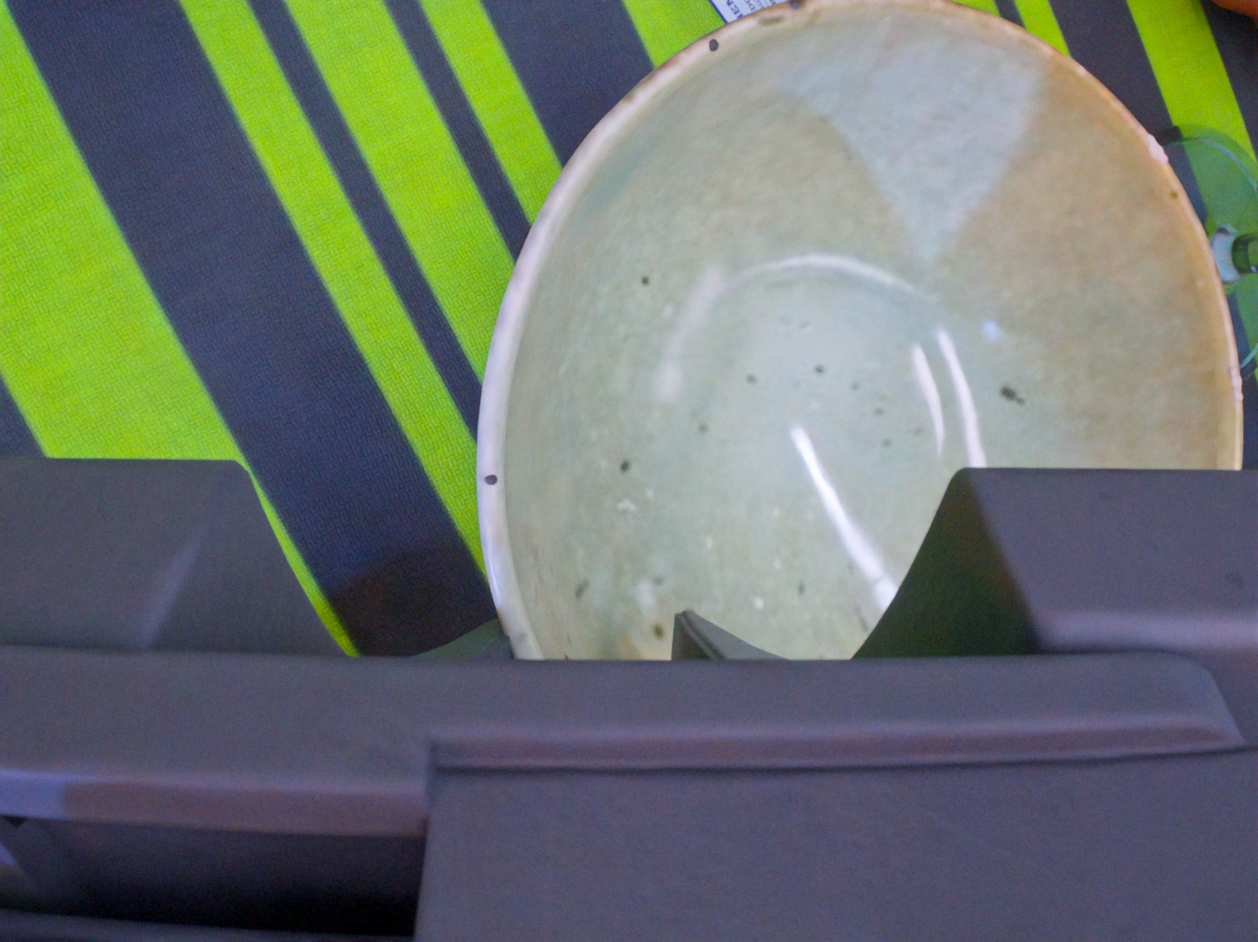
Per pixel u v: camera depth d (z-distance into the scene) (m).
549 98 0.184
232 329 0.168
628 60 0.189
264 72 0.166
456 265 0.181
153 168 0.161
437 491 0.182
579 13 0.185
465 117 0.179
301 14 0.168
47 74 0.154
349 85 0.172
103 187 0.158
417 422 0.180
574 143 0.187
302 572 0.175
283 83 0.168
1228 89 0.249
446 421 0.182
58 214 0.156
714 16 0.195
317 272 0.172
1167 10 0.239
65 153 0.156
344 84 0.171
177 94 0.161
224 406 0.168
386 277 0.176
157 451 0.165
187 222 0.164
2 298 0.154
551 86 0.184
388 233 0.176
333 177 0.172
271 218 0.169
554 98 0.185
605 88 0.188
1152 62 0.238
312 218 0.171
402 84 0.175
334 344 0.174
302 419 0.173
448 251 0.180
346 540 0.177
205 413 0.167
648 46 0.191
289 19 0.167
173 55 0.161
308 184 0.170
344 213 0.173
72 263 0.158
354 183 0.173
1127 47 0.235
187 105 0.162
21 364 0.156
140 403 0.163
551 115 0.185
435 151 0.178
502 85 0.181
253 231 0.168
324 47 0.169
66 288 0.158
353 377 0.176
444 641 0.184
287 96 0.168
